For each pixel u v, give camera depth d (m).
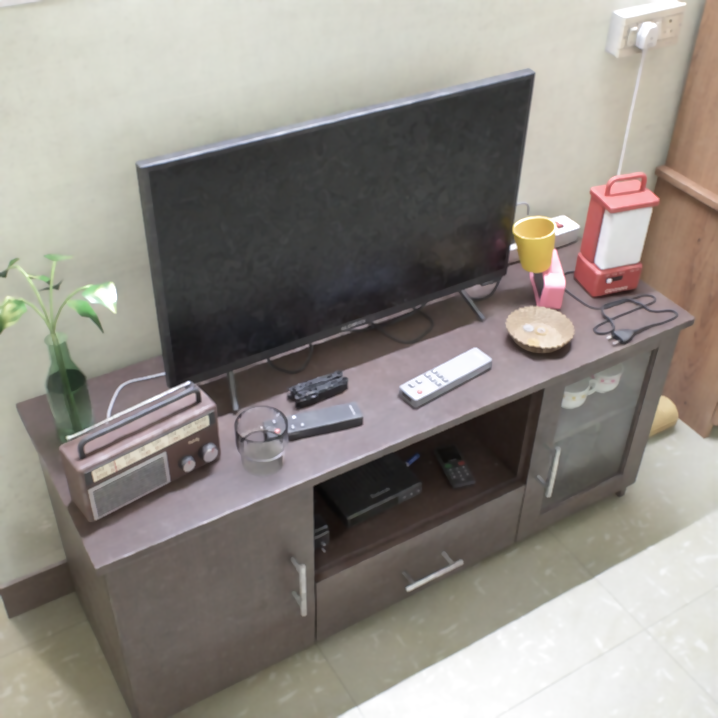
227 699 1.839
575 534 2.182
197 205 1.442
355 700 1.844
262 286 1.601
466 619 1.995
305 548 1.673
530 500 2.007
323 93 1.667
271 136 1.444
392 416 1.666
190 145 1.585
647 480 2.320
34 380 1.683
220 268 1.532
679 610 2.026
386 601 1.925
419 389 1.689
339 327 1.756
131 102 1.487
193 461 1.509
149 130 1.530
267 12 1.524
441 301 1.937
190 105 1.544
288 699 1.842
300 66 1.612
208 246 1.495
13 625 1.957
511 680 1.886
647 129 2.194
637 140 2.197
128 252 1.638
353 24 1.621
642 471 2.343
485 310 1.917
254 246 1.544
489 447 2.022
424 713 1.826
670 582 2.082
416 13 1.677
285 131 1.455
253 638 1.744
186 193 1.420
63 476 1.536
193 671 1.702
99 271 1.628
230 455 1.582
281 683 1.869
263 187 1.488
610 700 1.857
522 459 1.936
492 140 1.695
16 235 1.510
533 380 1.751
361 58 1.669
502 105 1.660
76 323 1.662
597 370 1.858
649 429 2.115
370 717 1.817
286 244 1.577
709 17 2.031
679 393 2.463
